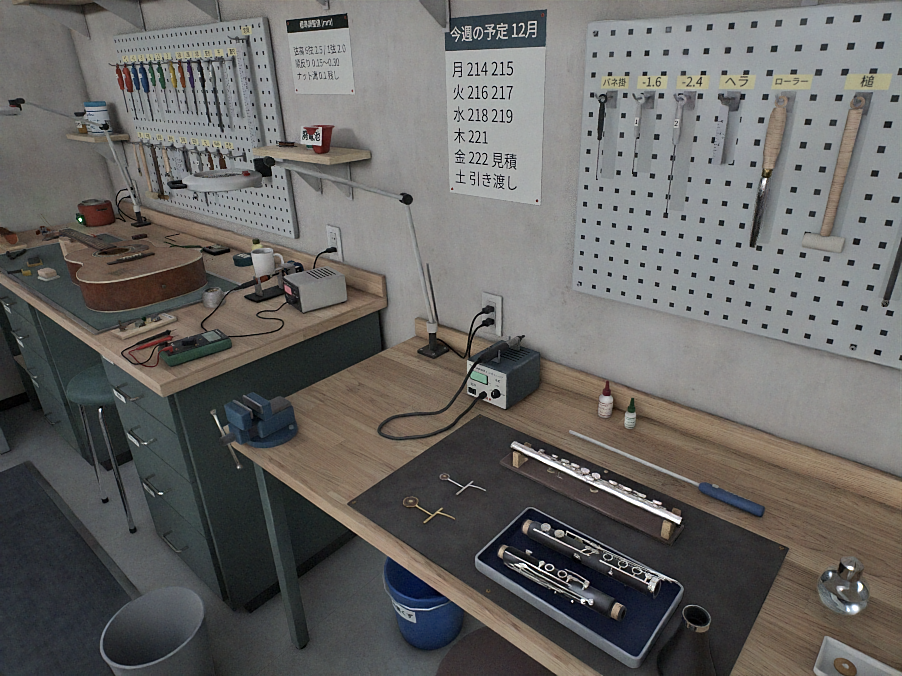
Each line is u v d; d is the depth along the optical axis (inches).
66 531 88.58
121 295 72.48
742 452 50.63
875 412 43.54
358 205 74.50
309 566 80.48
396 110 64.75
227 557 69.08
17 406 122.88
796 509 44.25
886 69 35.86
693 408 53.24
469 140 59.52
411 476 48.74
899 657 33.24
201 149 93.84
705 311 48.46
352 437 54.36
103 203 114.85
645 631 34.81
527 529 41.47
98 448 99.46
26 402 124.20
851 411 44.60
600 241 52.63
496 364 57.46
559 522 42.10
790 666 32.92
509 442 52.74
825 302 42.38
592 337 57.86
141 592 78.07
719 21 40.80
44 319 88.44
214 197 96.35
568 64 50.02
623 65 46.09
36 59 110.70
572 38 49.03
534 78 52.47
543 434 54.00
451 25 56.31
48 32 111.01
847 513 43.73
